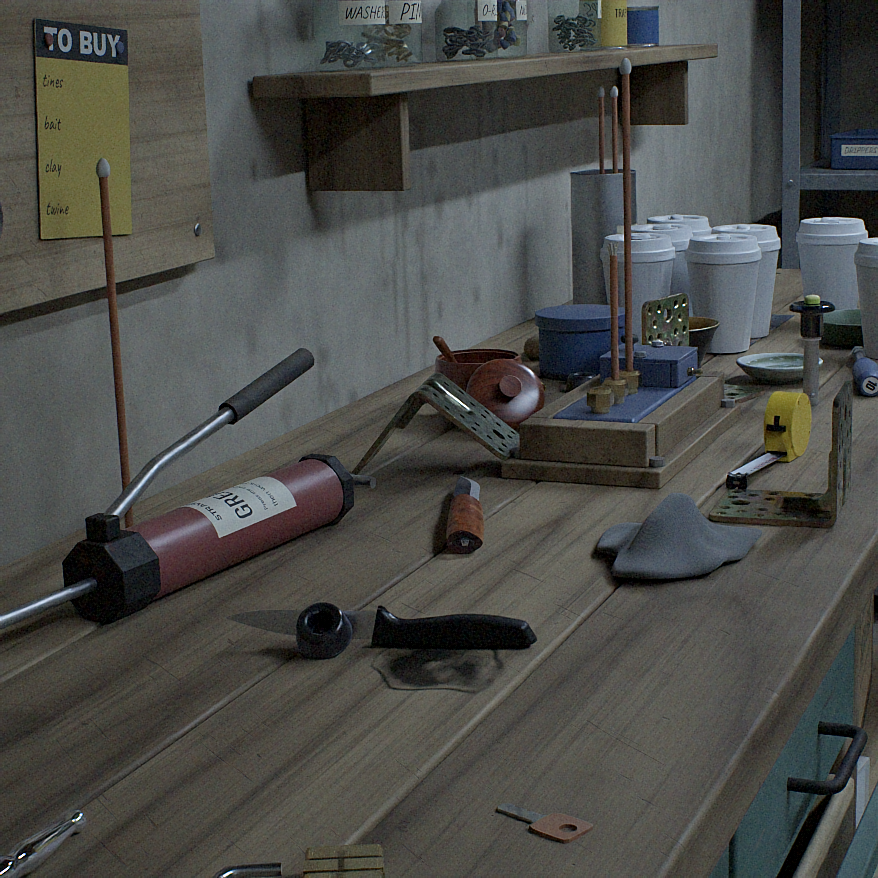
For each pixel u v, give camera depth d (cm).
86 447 152.0
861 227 230.8
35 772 100.6
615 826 91.3
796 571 132.1
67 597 122.8
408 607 127.1
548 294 257.4
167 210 157.1
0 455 141.1
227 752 102.5
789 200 362.9
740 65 354.7
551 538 142.9
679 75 276.5
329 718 107.1
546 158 253.2
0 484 141.3
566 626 121.9
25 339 143.2
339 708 108.6
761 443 172.8
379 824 92.6
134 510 155.8
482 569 135.4
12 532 143.1
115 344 141.5
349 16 173.8
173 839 91.6
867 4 390.7
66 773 100.3
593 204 241.2
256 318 178.0
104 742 104.6
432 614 125.4
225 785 98.0
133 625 125.3
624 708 107.0
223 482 164.4
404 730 104.9
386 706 108.7
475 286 231.3
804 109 401.1
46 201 140.0
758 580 130.3
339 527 148.2
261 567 137.9
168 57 155.7
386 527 147.7
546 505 152.7
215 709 109.6
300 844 90.6
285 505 140.4
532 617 124.0
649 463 158.2
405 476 164.2
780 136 392.2
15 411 142.6
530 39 244.5
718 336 216.9
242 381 176.1
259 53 175.4
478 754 101.0
